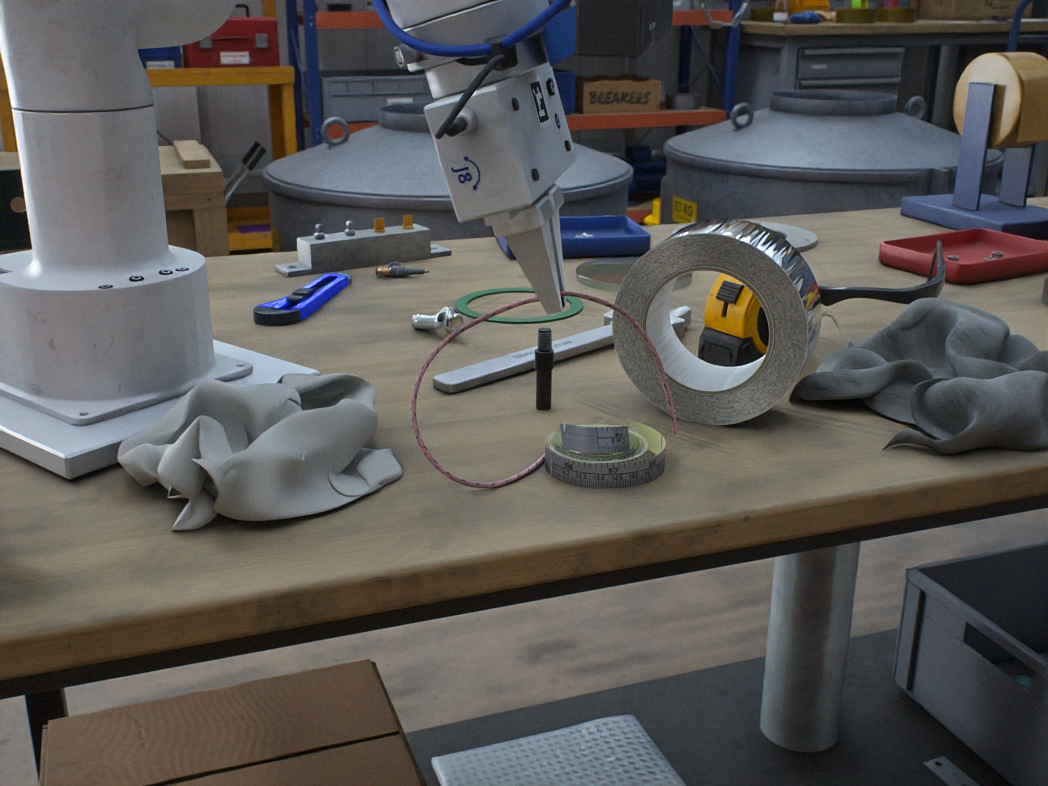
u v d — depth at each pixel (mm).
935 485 626
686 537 578
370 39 4800
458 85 550
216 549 547
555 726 1316
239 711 1008
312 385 669
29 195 665
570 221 1230
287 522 574
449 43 535
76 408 664
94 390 670
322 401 693
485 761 1245
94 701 1727
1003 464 647
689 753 1271
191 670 1805
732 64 4685
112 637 489
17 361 681
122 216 666
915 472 636
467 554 542
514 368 787
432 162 2559
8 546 549
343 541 555
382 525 571
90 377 667
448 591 540
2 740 1638
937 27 4607
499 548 548
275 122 4515
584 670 1807
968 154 1265
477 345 860
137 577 521
